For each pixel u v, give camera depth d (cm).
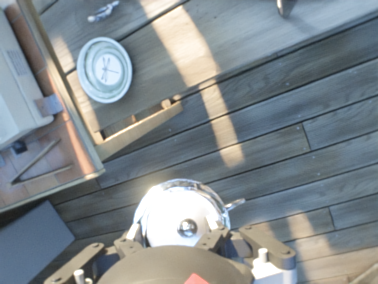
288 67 111.8
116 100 40.5
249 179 133.6
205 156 136.7
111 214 168.8
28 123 57.3
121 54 38.8
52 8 41.1
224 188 139.2
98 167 68.5
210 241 15.9
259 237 16.8
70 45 42.3
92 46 39.3
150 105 41.6
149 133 141.9
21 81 58.6
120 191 160.4
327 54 105.4
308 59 108.3
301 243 136.4
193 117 131.9
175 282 7.7
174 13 36.0
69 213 181.2
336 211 125.3
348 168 117.3
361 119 109.1
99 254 17.3
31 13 64.3
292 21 32.0
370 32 97.8
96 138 73.4
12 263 143.4
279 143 123.5
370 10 29.1
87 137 68.2
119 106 43.2
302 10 31.3
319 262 136.8
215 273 8.9
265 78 116.1
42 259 159.0
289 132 120.5
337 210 125.0
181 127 135.4
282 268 13.7
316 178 123.3
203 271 8.7
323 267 137.0
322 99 111.6
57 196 179.2
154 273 8.3
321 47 105.2
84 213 176.4
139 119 127.6
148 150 145.3
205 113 129.4
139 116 127.1
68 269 14.7
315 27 31.5
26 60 63.6
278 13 32.2
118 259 18.2
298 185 128.6
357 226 124.5
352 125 111.1
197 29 35.8
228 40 35.1
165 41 37.6
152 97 41.0
